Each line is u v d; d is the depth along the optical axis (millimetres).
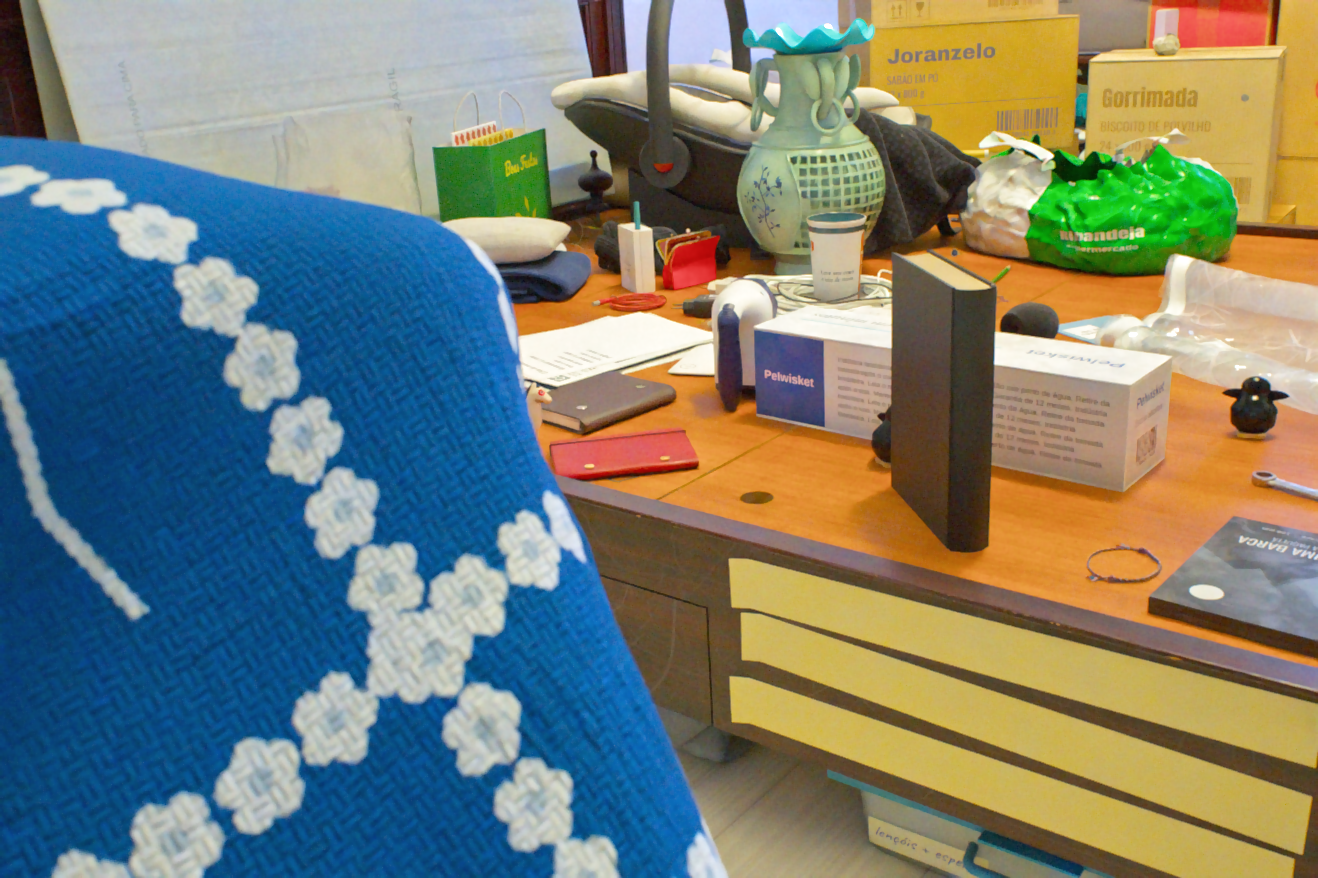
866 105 2532
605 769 232
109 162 250
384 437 242
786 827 1270
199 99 2131
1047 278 2057
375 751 222
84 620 216
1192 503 1188
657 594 1217
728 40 3512
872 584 1054
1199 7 2927
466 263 268
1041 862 1074
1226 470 1259
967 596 999
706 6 3412
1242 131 2566
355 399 242
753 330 1516
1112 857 987
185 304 230
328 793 219
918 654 1045
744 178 2093
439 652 230
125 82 2023
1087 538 1130
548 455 1406
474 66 2591
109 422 219
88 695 215
